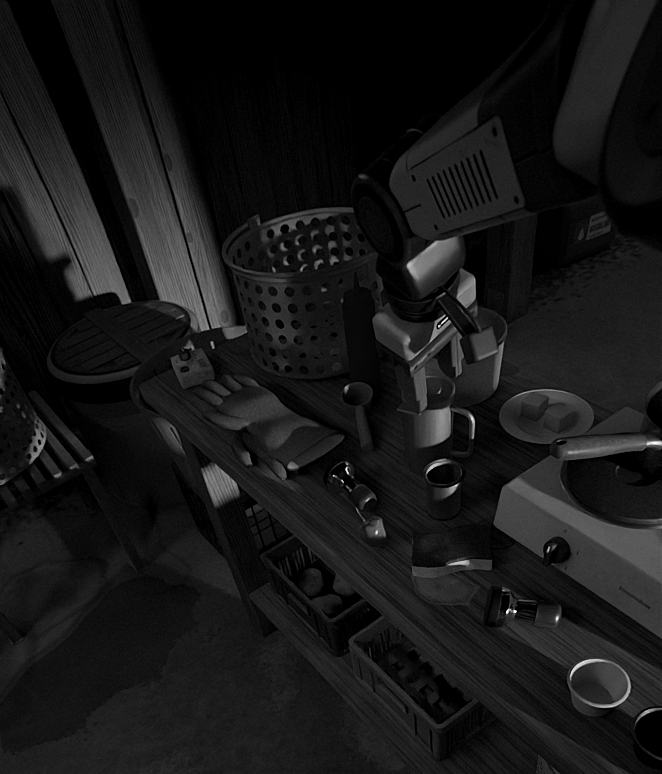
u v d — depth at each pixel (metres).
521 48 0.360
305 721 1.675
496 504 0.947
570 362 2.507
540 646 0.786
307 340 1.137
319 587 1.621
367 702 1.450
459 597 0.849
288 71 2.318
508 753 1.332
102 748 1.708
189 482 1.853
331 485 0.978
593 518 0.801
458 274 0.553
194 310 2.385
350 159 2.613
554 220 2.853
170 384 1.277
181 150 2.240
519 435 1.016
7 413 1.636
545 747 0.714
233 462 1.094
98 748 1.710
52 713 1.800
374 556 0.916
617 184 0.242
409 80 2.591
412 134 0.465
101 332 2.075
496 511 0.890
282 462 1.003
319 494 1.014
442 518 0.934
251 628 1.894
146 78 2.100
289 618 1.634
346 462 0.974
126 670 1.859
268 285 1.075
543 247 2.990
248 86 2.266
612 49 0.275
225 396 1.120
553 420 1.007
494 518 0.930
